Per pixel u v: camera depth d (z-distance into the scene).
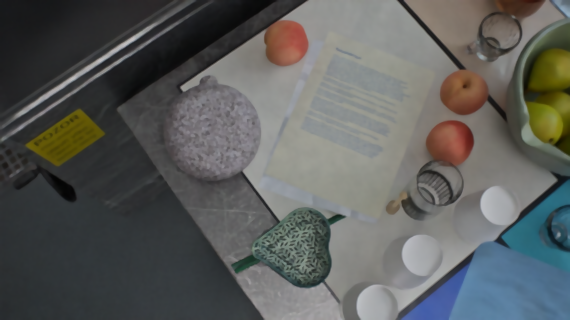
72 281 1.739
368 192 0.941
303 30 0.960
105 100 1.064
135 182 1.496
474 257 0.913
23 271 1.748
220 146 0.868
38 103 0.940
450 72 1.004
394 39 1.022
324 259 0.901
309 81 0.998
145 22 0.974
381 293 0.794
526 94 0.978
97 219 1.793
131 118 0.983
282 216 0.934
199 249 1.766
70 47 0.960
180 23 1.015
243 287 0.904
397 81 0.998
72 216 1.796
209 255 1.761
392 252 0.858
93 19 0.975
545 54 0.899
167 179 0.953
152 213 1.798
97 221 1.791
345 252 0.917
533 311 0.888
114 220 1.792
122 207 1.585
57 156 1.116
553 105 0.906
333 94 0.992
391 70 1.004
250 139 0.877
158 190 1.663
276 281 0.906
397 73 1.002
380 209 0.927
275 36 0.943
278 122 0.979
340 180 0.949
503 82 0.999
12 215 1.797
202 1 1.010
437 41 1.021
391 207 0.910
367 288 0.795
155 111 0.987
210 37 1.127
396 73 1.002
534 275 0.904
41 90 0.940
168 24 1.001
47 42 0.963
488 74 1.003
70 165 1.183
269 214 0.936
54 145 1.075
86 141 1.144
